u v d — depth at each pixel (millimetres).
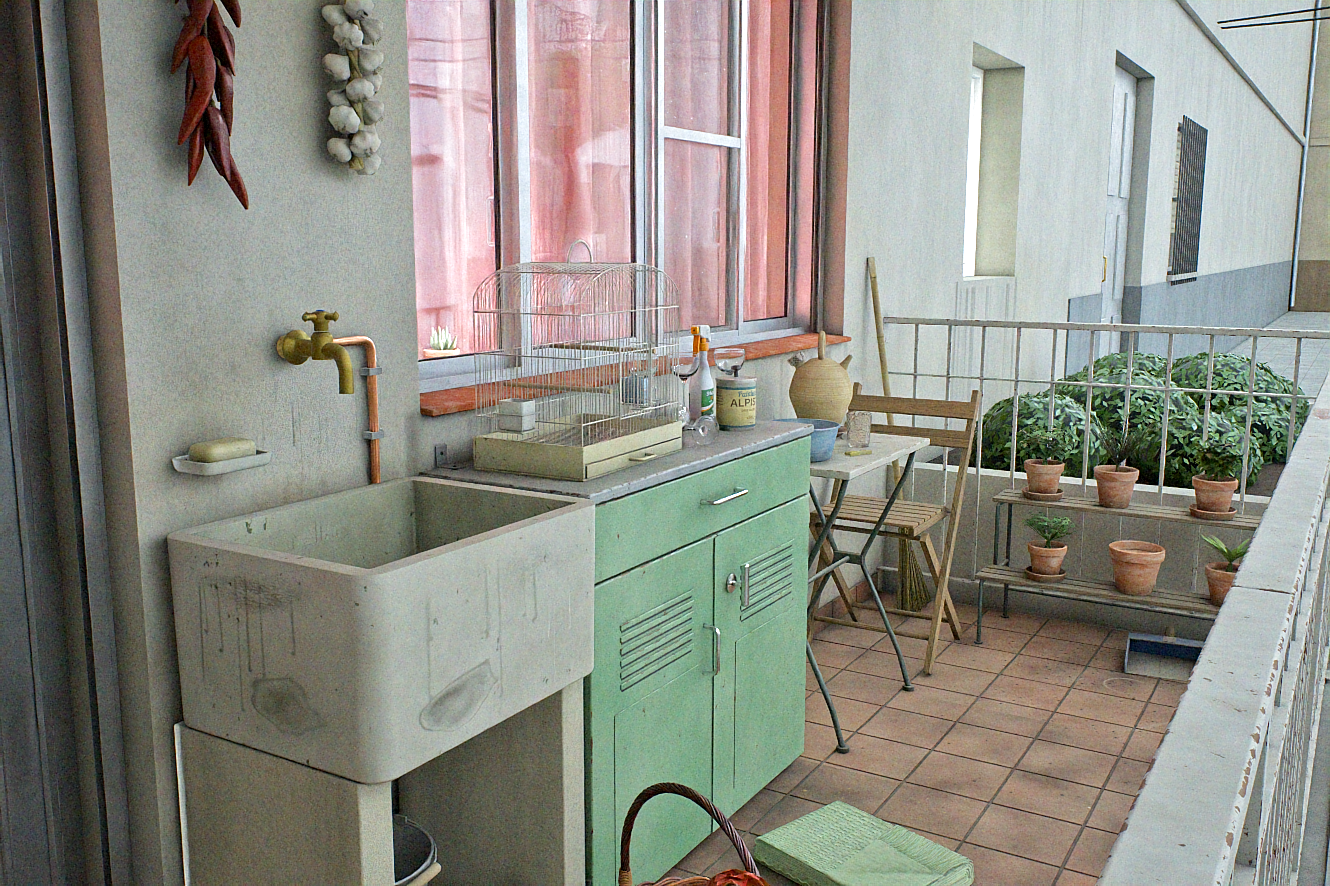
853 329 3874
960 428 4991
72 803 1826
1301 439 1529
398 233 2050
